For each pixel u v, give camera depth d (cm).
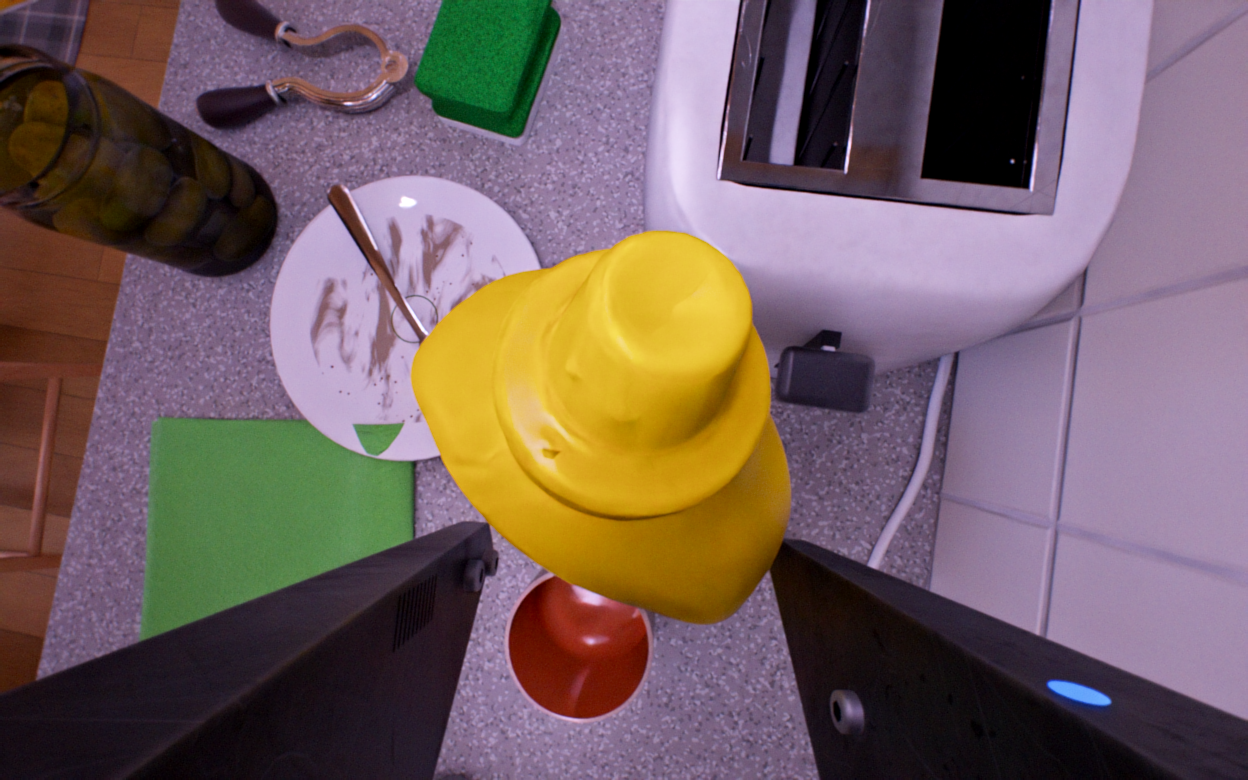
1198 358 18.4
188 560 37.0
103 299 141.7
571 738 34.7
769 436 9.8
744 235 16.9
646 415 5.8
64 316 142.4
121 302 39.9
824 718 9.3
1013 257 16.0
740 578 9.6
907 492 33.4
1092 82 16.1
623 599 8.9
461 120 36.8
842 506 34.2
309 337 36.8
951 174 21.3
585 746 34.6
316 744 5.1
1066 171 16.0
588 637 35.0
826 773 9.1
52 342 142.2
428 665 8.4
